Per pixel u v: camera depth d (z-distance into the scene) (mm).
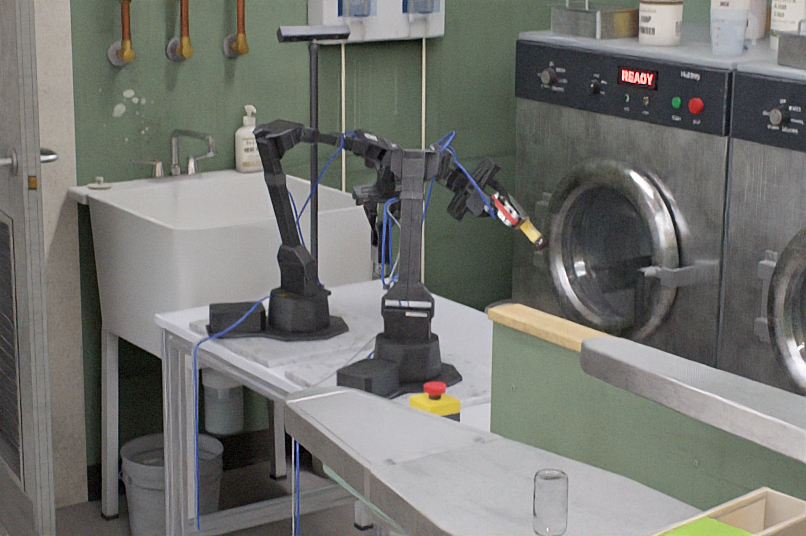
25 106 3780
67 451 4502
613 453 2497
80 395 4490
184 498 3826
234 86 4574
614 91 4298
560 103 4478
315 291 3538
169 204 4398
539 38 4532
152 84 4428
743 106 3940
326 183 4816
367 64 4815
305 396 2463
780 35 3903
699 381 2155
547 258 4547
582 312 4471
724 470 2309
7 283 4131
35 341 3913
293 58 4666
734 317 4070
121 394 4563
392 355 3187
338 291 3955
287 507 3996
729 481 2304
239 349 3448
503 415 2708
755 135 3921
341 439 2285
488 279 5247
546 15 5167
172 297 3944
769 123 3881
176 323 3669
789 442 1998
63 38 4255
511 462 2204
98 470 4566
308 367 3313
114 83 4363
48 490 4010
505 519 2014
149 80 4420
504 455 2229
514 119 5176
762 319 3954
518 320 2635
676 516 2030
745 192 3987
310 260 3507
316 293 3541
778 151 3885
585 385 2530
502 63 5104
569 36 4507
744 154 3974
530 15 5129
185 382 3986
